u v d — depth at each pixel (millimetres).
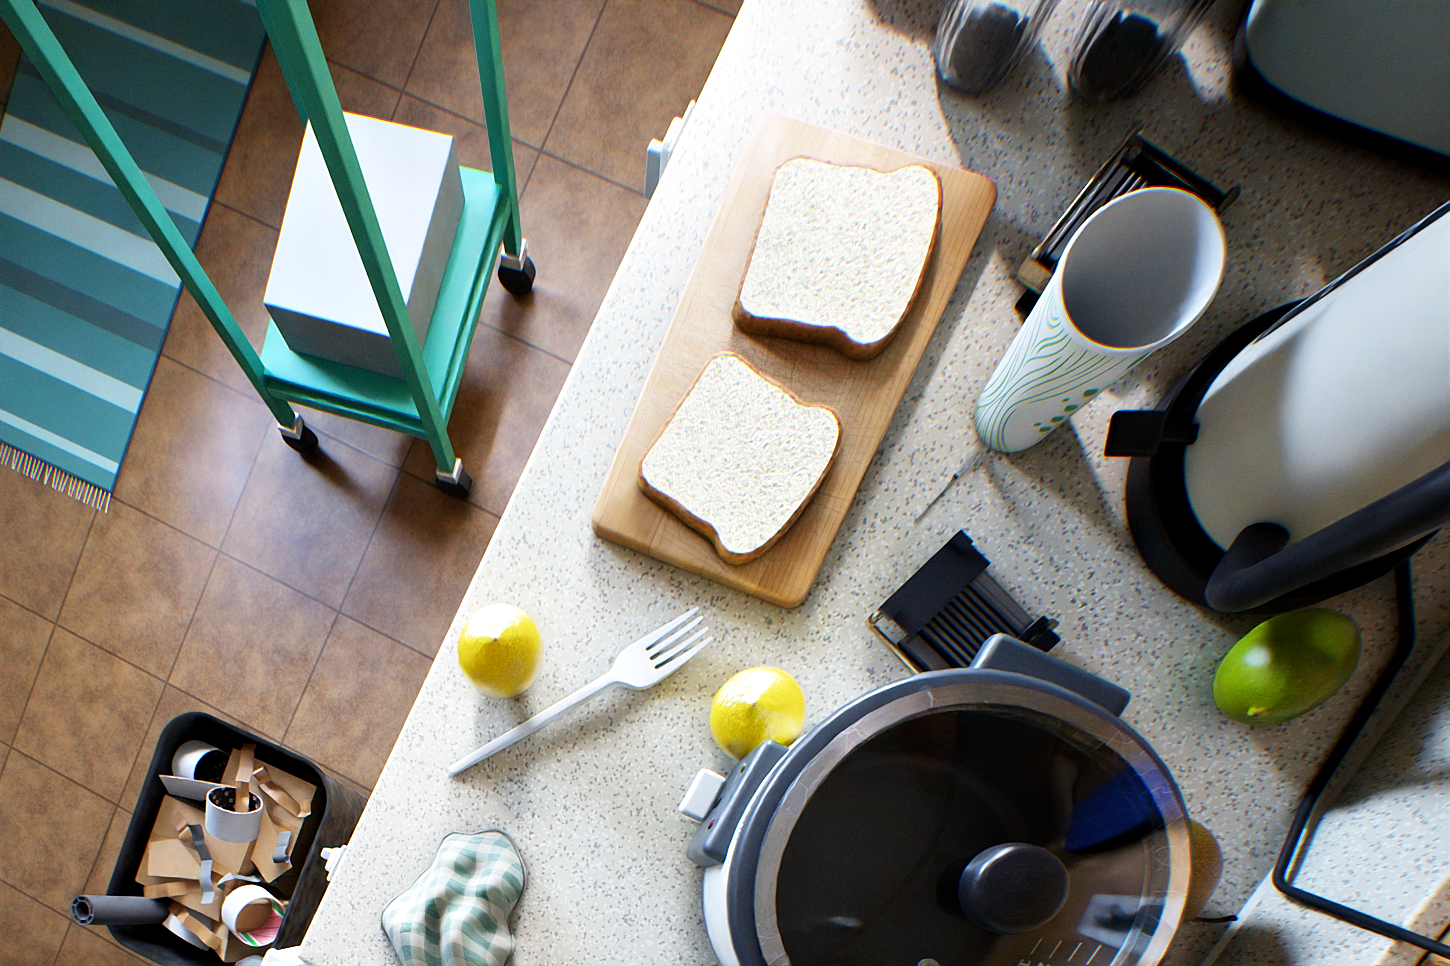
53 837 1637
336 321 1096
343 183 771
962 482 482
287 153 1376
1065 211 435
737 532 482
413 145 1048
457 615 547
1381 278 338
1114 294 408
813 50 466
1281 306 425
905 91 461
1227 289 446
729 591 513
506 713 549
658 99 1265
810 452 469
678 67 1254
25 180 1460
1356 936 409
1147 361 457
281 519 1464
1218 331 449
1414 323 322
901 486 488
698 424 478
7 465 1546
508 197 1142
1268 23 405
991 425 461
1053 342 387
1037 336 396
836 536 498
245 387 1443
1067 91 447
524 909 565
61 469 1522
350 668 1477
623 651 524
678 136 487
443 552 1420
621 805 544
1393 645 454
